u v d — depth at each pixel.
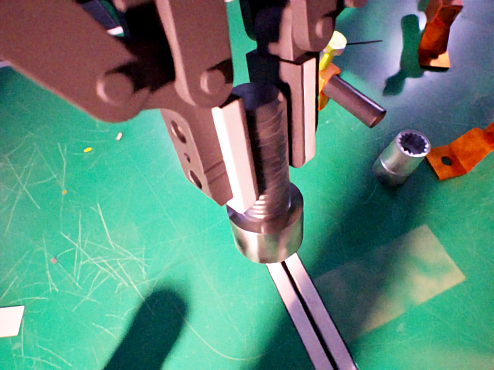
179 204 0.252
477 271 0.217
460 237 0.230
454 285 0.213
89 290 0.220
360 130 0.283
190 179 0.086
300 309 0.209
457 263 0.221
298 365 0.193
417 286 0.214
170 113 0.068
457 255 0.223
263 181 0.091
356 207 0.245
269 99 0.077
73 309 0.214
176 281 0.221
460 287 0.212
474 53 0.329
